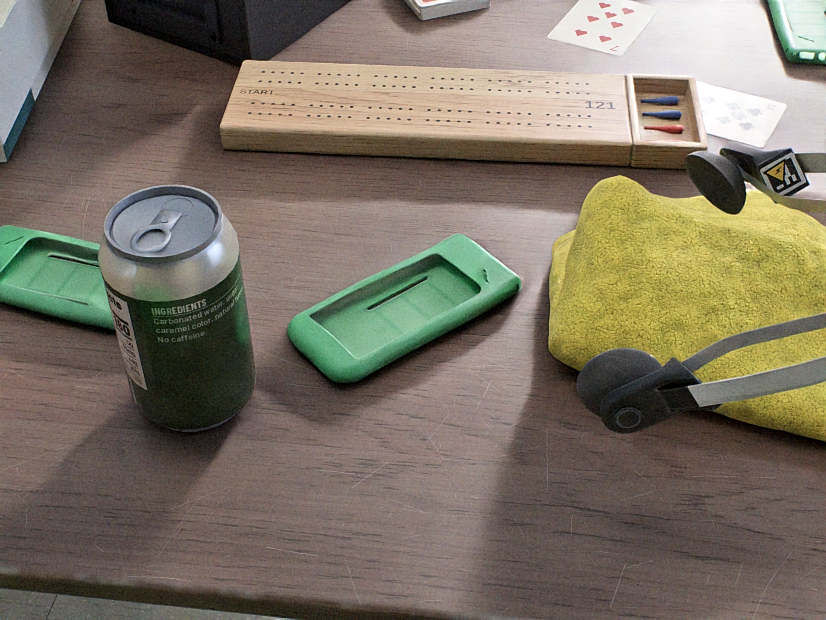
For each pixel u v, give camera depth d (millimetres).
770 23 922
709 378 594
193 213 546
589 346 609
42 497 570
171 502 568
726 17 929
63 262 700
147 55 885
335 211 741
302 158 784
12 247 695
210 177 768
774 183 570
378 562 542
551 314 650
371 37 906
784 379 468
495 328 660
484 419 608
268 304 675
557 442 597
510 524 558
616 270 616
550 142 766
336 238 720
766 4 945
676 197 752
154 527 557
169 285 524
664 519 560
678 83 825
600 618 520
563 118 784
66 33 910
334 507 566
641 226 629
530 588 531
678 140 779
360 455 590
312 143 781
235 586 532
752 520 560
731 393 481
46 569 539
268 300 678
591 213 643
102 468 584
